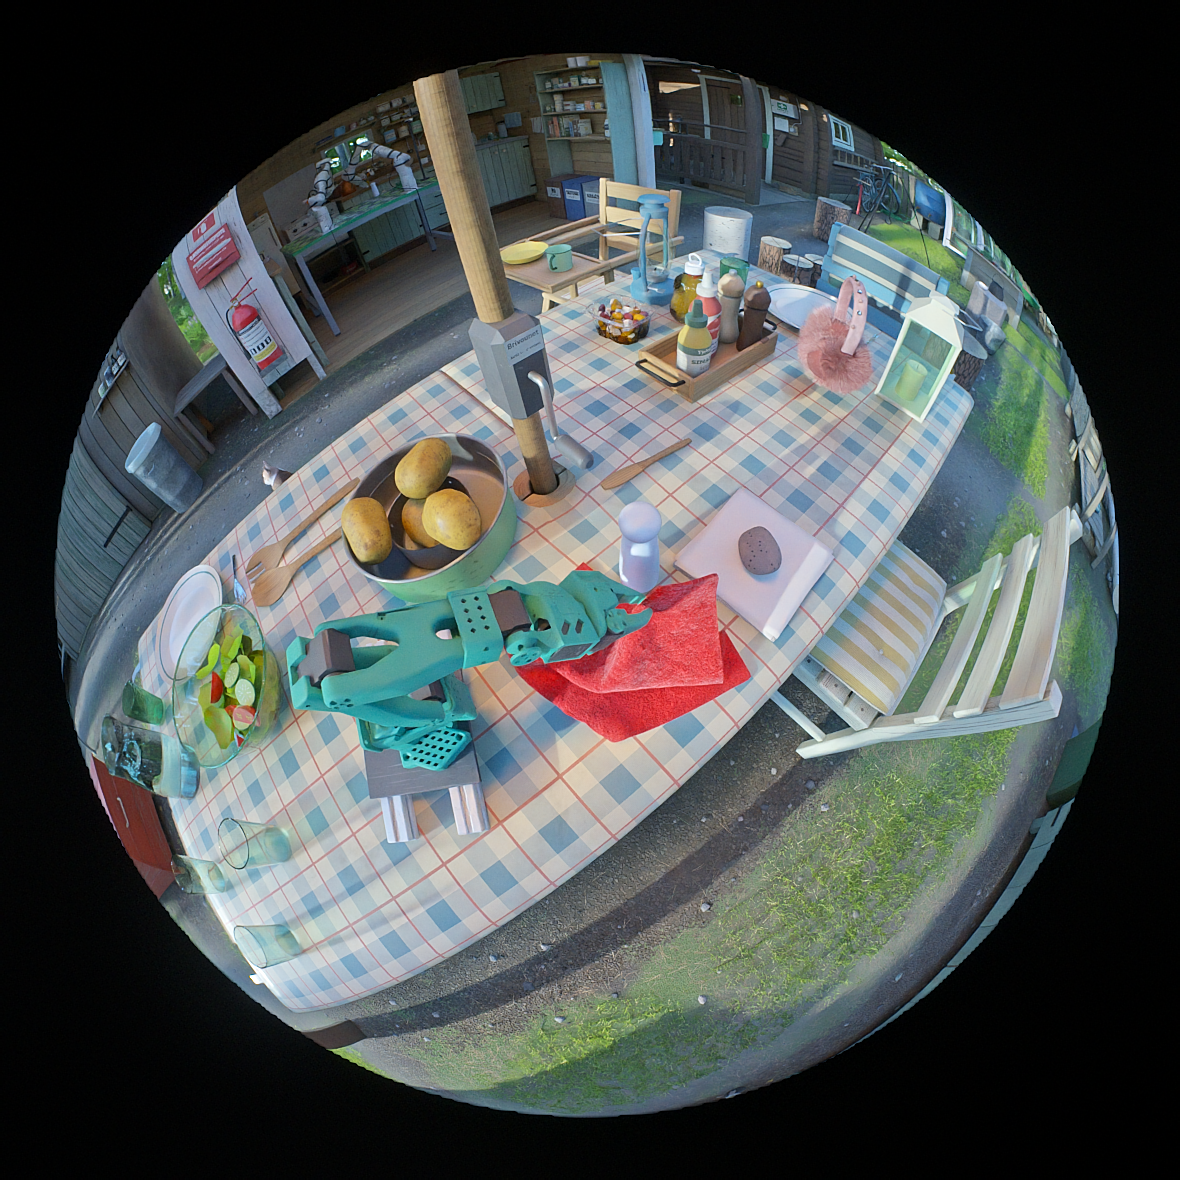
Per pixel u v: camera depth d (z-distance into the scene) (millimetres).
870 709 721
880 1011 600
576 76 1526
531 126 2520
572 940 936
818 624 518
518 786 469
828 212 2353
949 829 899
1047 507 1336
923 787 984
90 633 1644
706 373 672
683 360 669
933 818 918
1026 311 2646
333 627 269
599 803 452
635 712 488
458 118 186
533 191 3304
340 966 359
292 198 2138
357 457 739
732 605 526
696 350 639
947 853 857
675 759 467
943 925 730
